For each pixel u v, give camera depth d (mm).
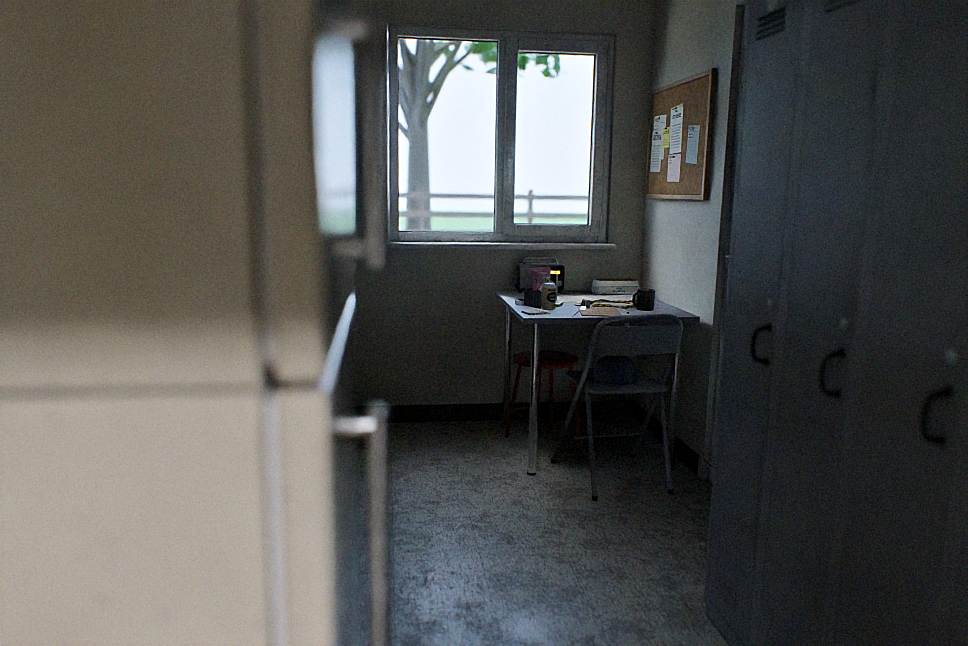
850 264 1542
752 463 1964
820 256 1649
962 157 1241
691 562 2611
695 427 3437
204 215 697
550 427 3995
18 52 652
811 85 1678
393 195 3929
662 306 3584
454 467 3469
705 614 2289
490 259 4030
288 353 731
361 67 3768
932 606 1317
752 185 1952
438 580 2463
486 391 4162
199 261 704
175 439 731
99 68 663
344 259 1070
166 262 700
